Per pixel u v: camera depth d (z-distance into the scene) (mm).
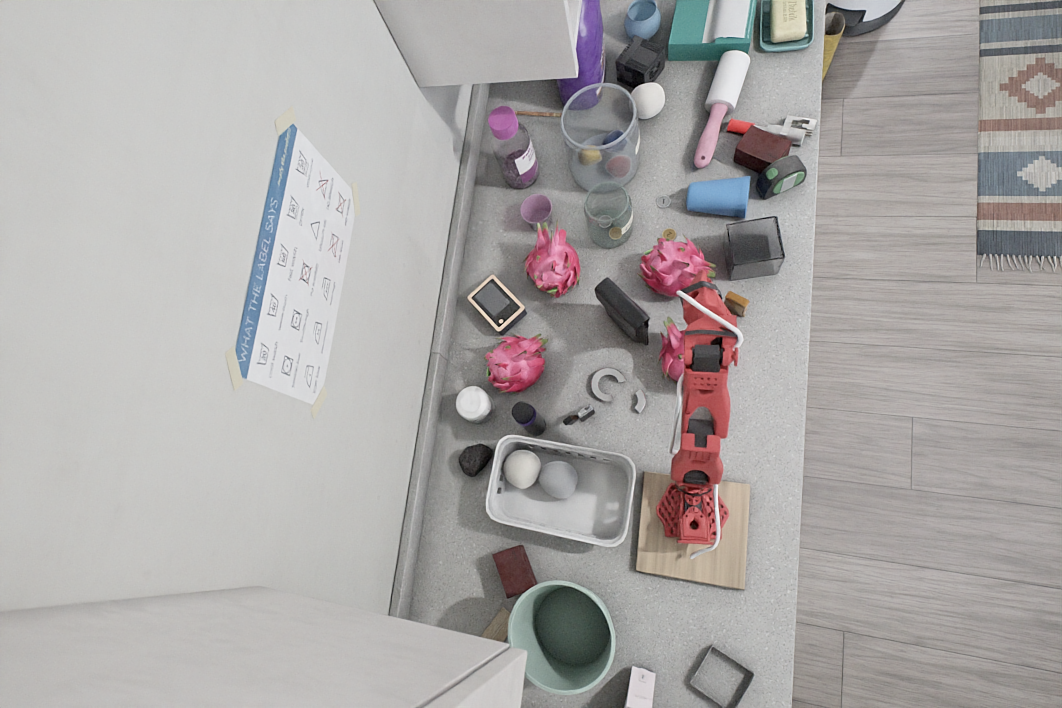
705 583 1139
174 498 672
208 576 733
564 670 1127
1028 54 1995
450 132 1345
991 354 1855
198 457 701
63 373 537
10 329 492
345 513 1039
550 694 1176
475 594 1256
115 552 605
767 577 1113
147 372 623
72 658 416
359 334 1034
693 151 1319
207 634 535
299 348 870
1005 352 1845
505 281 1382
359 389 1050
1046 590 1701
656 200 1320
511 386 1263
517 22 978
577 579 1205
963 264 1926
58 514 544
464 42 1038
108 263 570
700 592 1139
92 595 584
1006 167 1945
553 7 938
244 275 749
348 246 972
